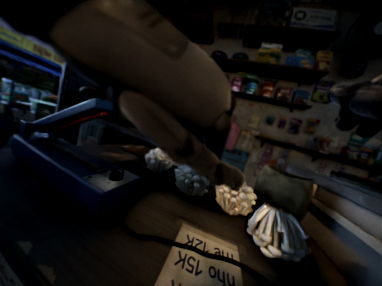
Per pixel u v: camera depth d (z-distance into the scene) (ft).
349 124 0.350
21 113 5.772
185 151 0.226
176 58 0.179
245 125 4.372
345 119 0.352
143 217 0.642
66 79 4.095
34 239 0.380
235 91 4.045
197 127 0.214
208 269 0.466
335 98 0.296
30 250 0.346
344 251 0.615
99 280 0.340
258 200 0.992
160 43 0.169
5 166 0.659
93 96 0.660
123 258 0.423
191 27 4.183
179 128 0.210
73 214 0.529
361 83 0.245
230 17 4.424
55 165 0.606
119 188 0.585
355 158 3.299
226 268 0.488
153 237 0.526
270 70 3.708
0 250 0.444
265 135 3.893
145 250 0.476
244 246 0.629
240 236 0.695
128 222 0.583
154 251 0.482
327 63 3.158
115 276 0.364
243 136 4.400
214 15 4.593
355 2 3.141
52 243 0.391
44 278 0.298
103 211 0.525
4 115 4.821
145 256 0.453
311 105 3.774
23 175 0.647
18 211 0.448
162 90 0.172
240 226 0.784
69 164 0.638
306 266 0.582
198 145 0.234
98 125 3.700
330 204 0.804
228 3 4.428
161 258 0.463
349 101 0.249
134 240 0.503
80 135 3.996
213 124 0.215
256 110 4.255
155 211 0.712
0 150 0.786
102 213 0.523
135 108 0.183
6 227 0.377
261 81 3.986
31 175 0.671
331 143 3.628
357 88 0.241
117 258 0.417
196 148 0.234
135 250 0.464
